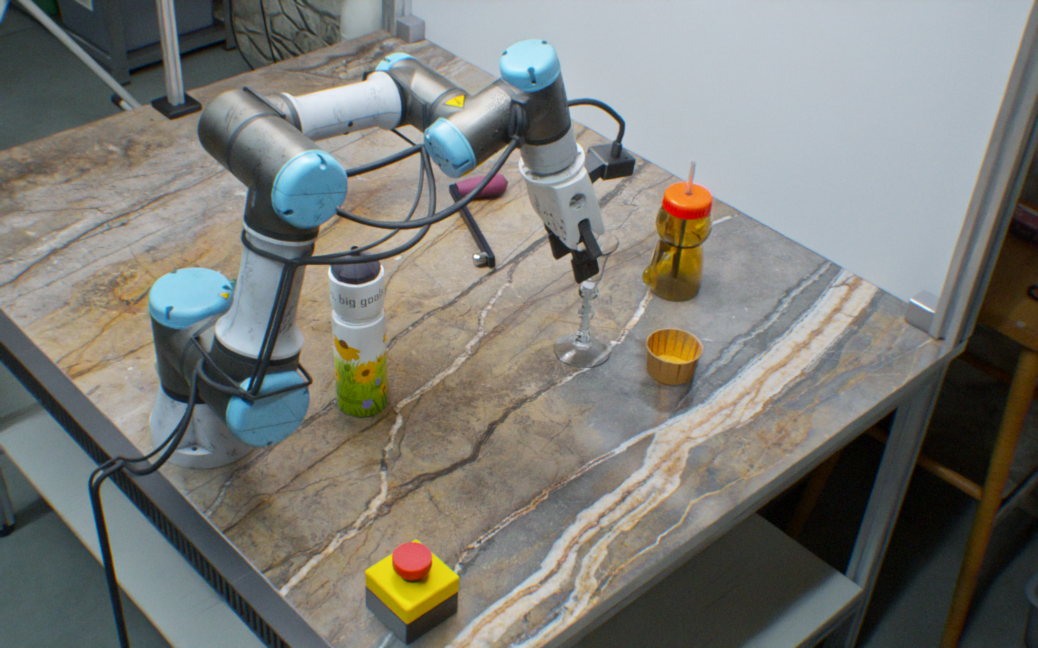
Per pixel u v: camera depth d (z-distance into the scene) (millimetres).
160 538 2029
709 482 1500
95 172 1964
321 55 2312
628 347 1692
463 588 1356
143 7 3644
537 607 1340
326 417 1555
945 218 1702
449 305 1744
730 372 1662
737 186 1954
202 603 1932
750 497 1491
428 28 2369
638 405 1601
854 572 2025
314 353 1649
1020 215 2073
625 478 1498
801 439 1567
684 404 1607
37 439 2191
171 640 1876
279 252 1253
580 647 1904
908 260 1772
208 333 1358
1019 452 2460
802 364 1683
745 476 1511
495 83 1359
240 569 1364
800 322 1755
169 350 1387
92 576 2259
